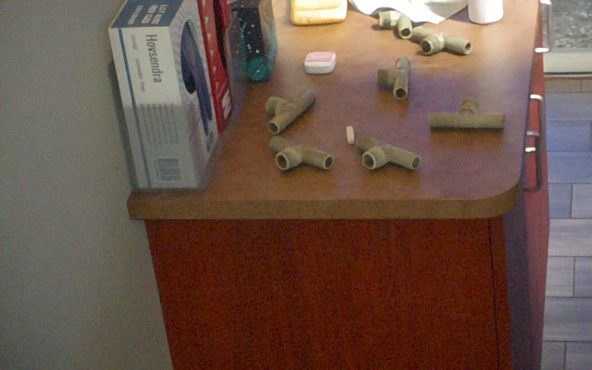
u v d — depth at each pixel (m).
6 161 1.632
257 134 2.141
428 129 2.105
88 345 1.873
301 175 2.029
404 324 2.113
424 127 2.111
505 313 2.079
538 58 2.880
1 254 1.616
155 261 2.125
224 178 2.043
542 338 2.891
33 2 1.712
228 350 2.184
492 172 1.986
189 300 2.150
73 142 1.829
